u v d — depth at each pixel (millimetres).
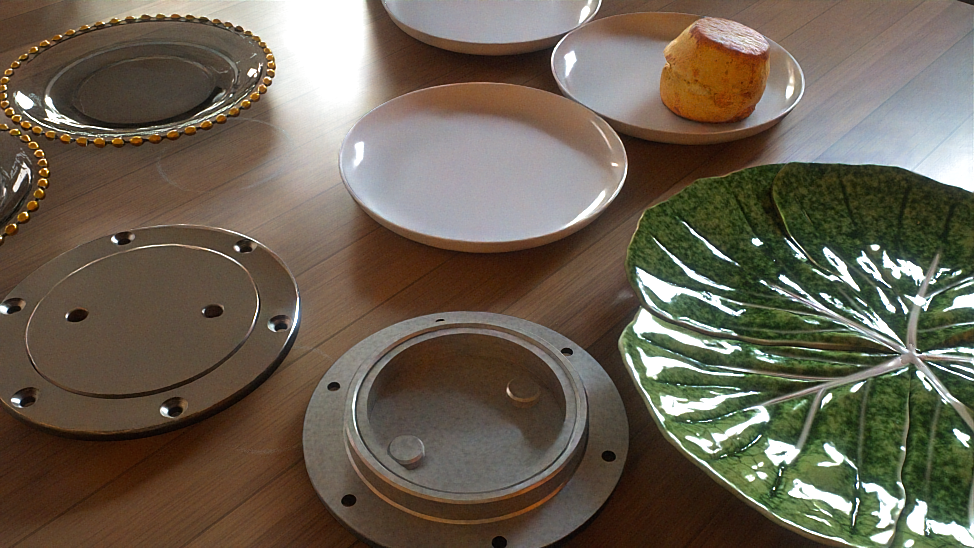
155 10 703
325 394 408
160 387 393
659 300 439
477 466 383
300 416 409
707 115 575
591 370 422
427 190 525
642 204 530
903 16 716
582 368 422
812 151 574
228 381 398
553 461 369
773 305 452
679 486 384
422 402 409
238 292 439
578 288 475
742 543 364
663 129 578
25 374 399
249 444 397
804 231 492
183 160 555
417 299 467
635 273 445
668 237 469
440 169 541
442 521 360
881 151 575
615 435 394
